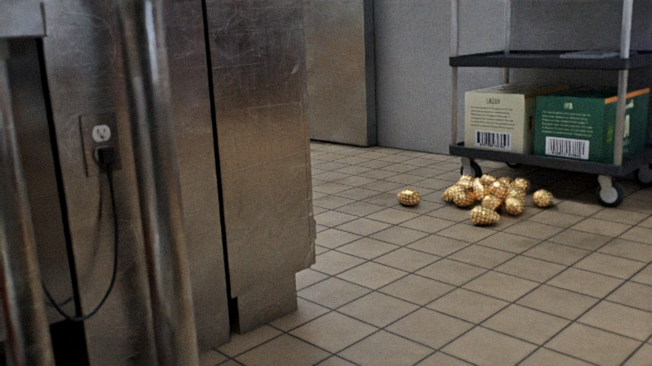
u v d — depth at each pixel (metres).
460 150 2.732
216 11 1.339
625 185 2.656
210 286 1.430
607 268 1.815
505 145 2.612
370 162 3.293
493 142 2.647
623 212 2.306
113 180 1.231
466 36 3.158
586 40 2.754
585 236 2.079
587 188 2.636
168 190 0.614
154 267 0.629
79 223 1.196
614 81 2.706
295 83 1.521
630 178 2.740
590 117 2.342
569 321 1.515
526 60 2.441
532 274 1.796
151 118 0.593
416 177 2.943
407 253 1.999
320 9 3.680
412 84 3.447
